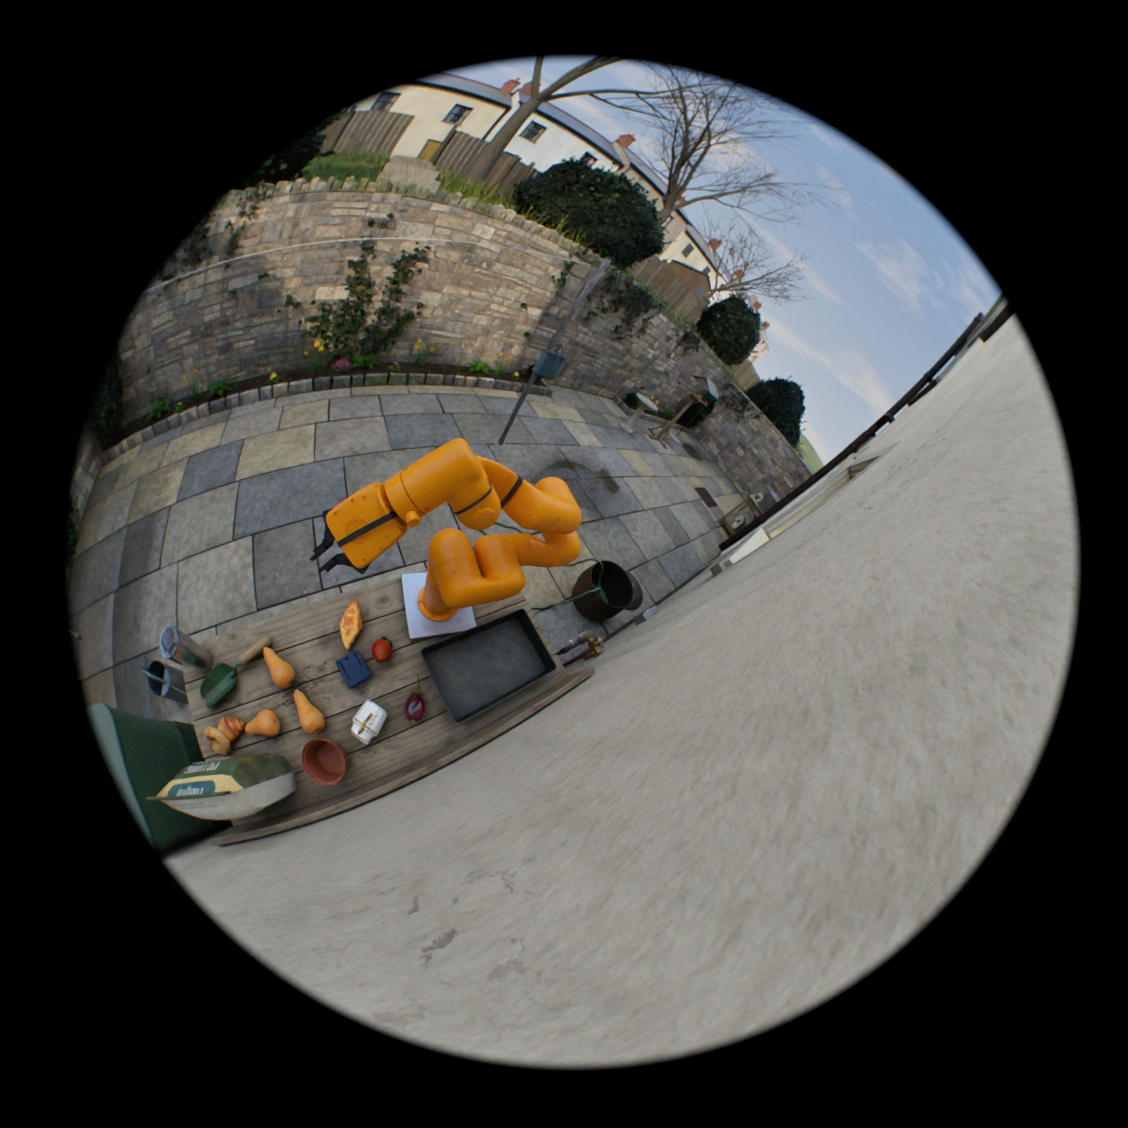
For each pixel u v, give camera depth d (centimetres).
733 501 603.2
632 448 428.8
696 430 721.9
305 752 35.1
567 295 268.1
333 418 176.1
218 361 76.2
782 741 12.1
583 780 22.0
